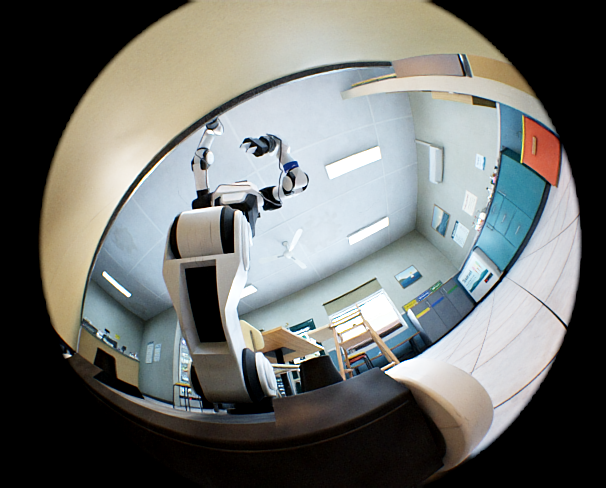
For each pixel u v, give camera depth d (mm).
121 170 202
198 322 282
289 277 4466
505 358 122
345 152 2786
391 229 4488
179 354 2815
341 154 2794
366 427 62
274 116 2088
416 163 3303
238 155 2316
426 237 4401
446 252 3673
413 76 816
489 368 157
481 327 598
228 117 1876
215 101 301
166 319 3578
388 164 3158
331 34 130
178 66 73
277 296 4865
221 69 150
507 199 1105
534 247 454
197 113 303
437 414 55
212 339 286
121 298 3000
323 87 1928
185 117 270
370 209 3806
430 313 2685
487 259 1834
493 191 1313
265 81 340
